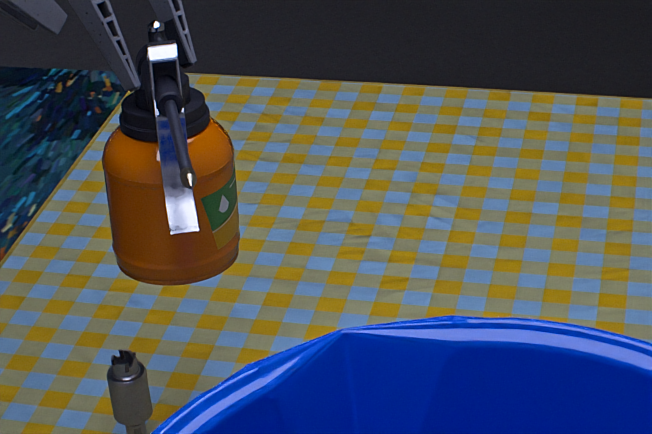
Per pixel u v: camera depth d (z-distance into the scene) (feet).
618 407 1.774
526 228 3.607
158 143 2.423
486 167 3.885
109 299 3.442
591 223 3.609
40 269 3.574
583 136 4.004
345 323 3.302
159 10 2.611
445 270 3.466
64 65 11.377
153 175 2.531
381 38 11.449
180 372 3.177
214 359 3.212
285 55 11.276
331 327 3.292
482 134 4.047
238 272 3.512
